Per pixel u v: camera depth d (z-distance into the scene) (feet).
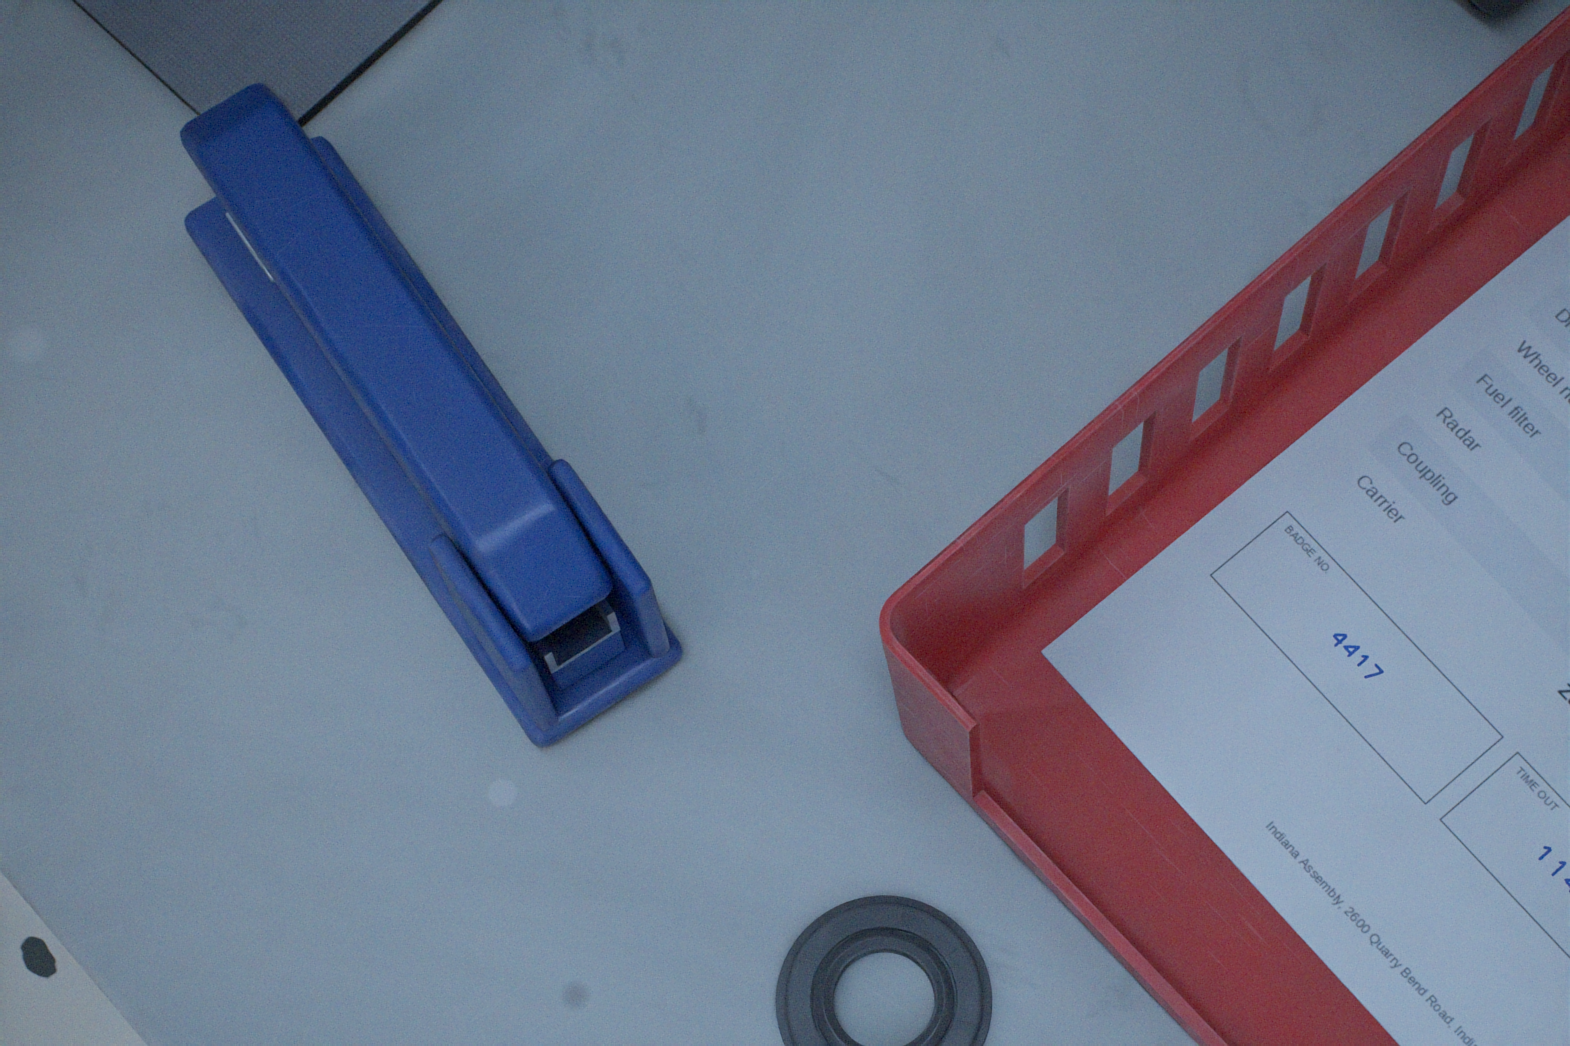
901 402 1.865
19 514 1.851
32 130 1.930
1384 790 1.770
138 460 1.861
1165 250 1.893
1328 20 1.940
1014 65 1.934
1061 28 1.941
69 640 1.826
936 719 1.638
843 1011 1.750
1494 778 1.771
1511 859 1.756
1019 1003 1.750
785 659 1.816
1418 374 1.849
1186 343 1.642
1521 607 1.803
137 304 1.893
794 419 1.862
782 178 1.912
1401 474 1.829
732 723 1.804
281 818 1.790
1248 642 1.799
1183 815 1.769
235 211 1.731
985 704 1.791
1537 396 1.843
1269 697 1.788
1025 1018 1.747
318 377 1.844
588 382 1.872
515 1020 1.752
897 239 1.898
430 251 1.901
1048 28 1.942
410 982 1.759
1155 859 1.761
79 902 1.777
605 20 1.948
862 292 1.888
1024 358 1.872
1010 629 1.800
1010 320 1.880
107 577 1.838
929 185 1.909
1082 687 1.792
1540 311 1.860
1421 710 1.784
